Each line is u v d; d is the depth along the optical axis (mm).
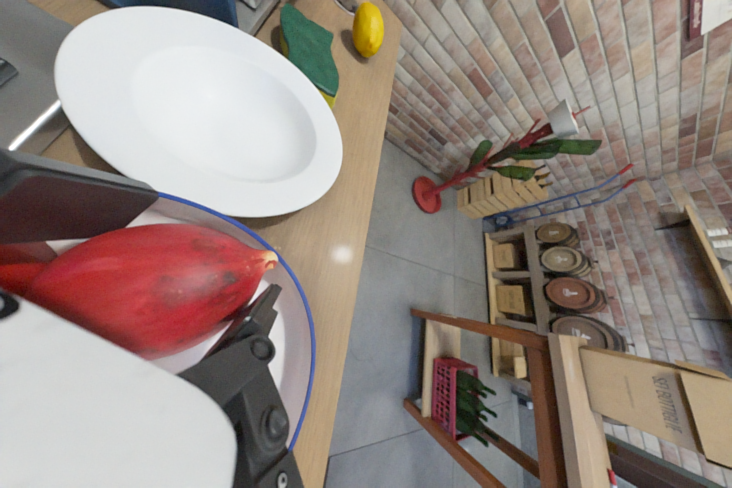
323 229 186
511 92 1131
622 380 616
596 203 1674
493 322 1889
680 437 504
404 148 1715
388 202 1489
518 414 1910
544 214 2018
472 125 1382
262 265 95
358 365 1072
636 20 774
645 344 1314
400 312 1323
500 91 1137
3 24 95
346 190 211
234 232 117
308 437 142
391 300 1301
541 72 1013
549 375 648
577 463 515
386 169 1559
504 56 978
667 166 1381
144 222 105
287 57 191
